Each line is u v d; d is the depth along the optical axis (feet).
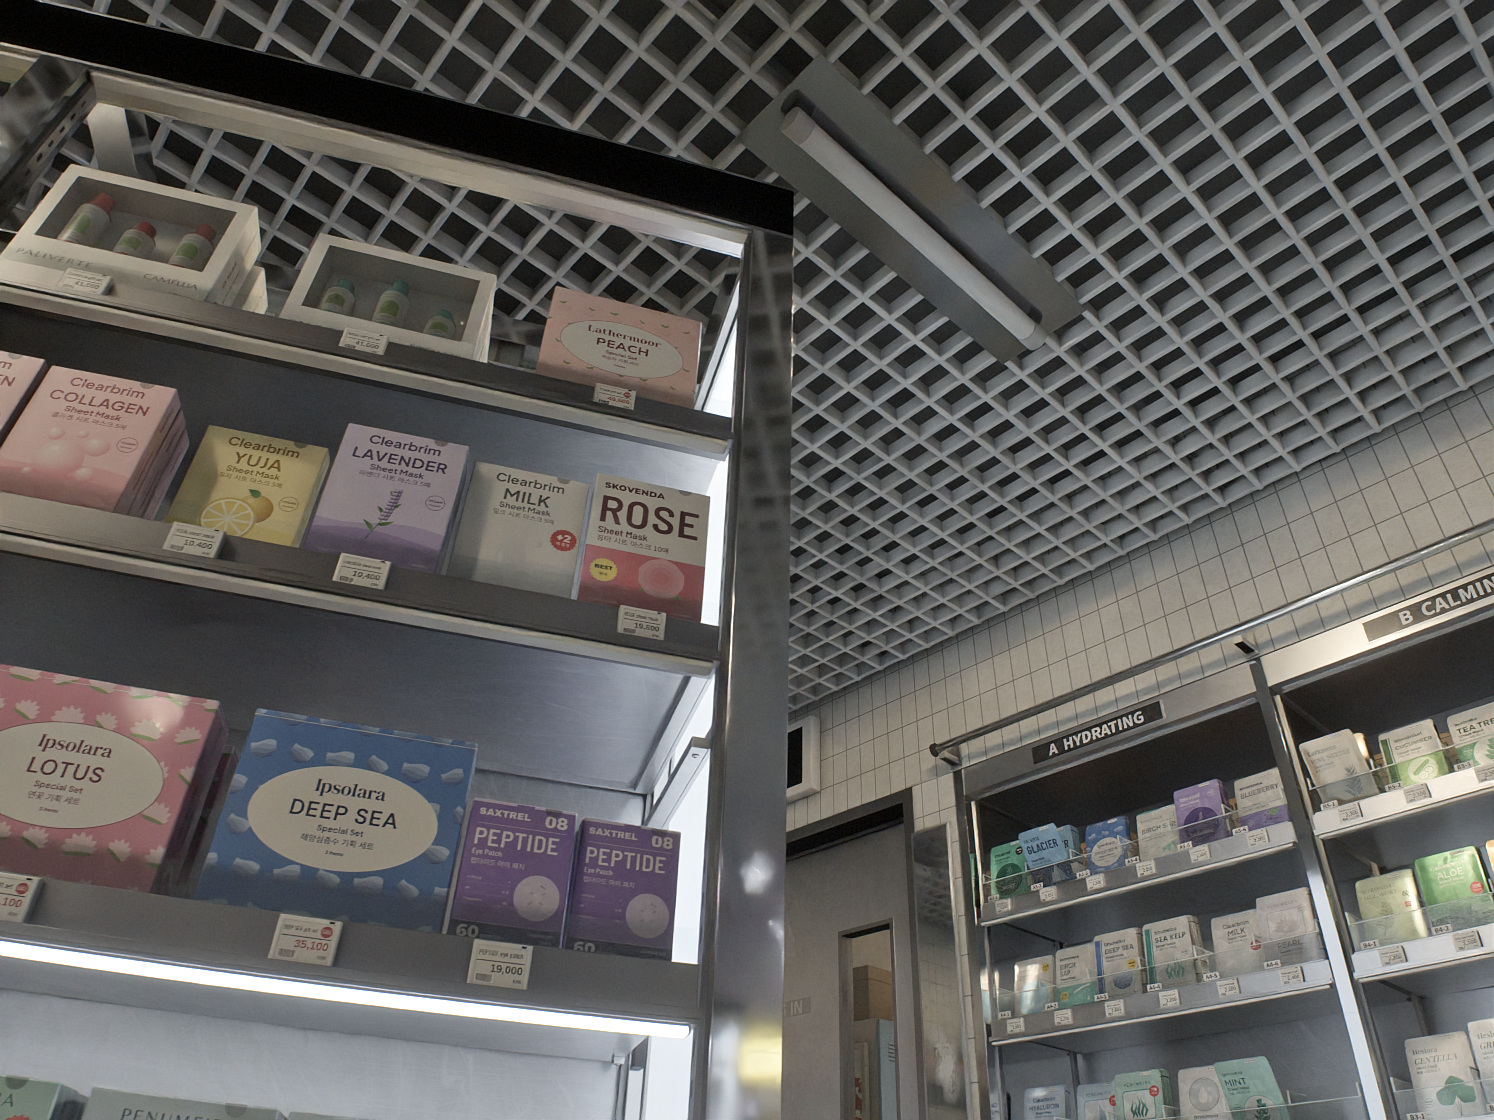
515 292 6.915
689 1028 2.538
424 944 2.513
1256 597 7.980
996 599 9.789
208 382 3.709
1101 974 7.788
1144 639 8.626
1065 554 9.178
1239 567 8.211
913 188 6.126
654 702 3.614
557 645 3.088
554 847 2.790
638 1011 2.518
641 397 3.801
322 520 3.170
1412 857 7.441
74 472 3.029
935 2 5.219
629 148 4.602
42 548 2.769
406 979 2.409
